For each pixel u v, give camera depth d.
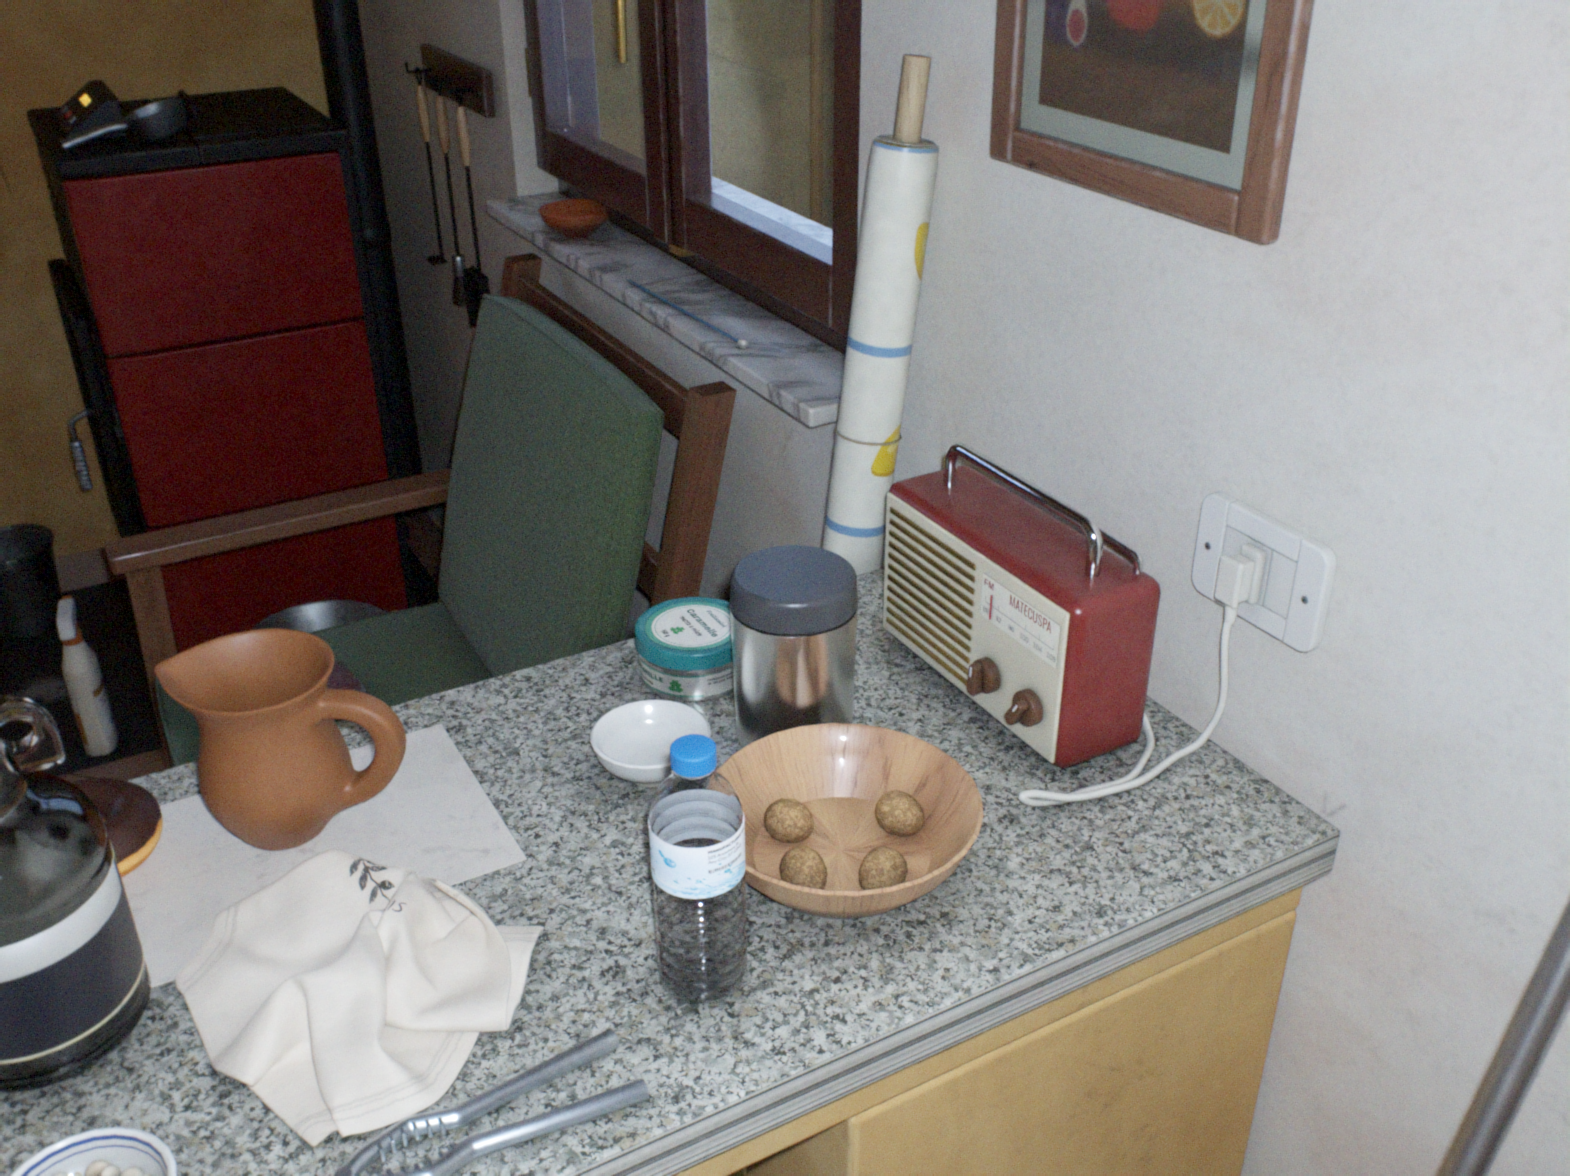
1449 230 0.856
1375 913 1.042
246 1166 0.787
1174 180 0.999
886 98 1.328
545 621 1.869
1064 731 1.069
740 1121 0.835
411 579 2.905
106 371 2.518
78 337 2.432
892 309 1.299
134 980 0.856
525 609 1.919
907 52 1.283
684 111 1.759
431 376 3.017
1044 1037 0.993
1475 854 0.951
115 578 3.213
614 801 1.068
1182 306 1.063
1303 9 0.876
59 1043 0.816
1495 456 0.866
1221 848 1.018
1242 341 1.020
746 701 1.087
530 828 1.041
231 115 2.564
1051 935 0.942
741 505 1.824
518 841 1.028
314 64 2.979
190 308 2.468
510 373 1.965
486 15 2.199
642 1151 0.804
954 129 1.250
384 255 2.898
